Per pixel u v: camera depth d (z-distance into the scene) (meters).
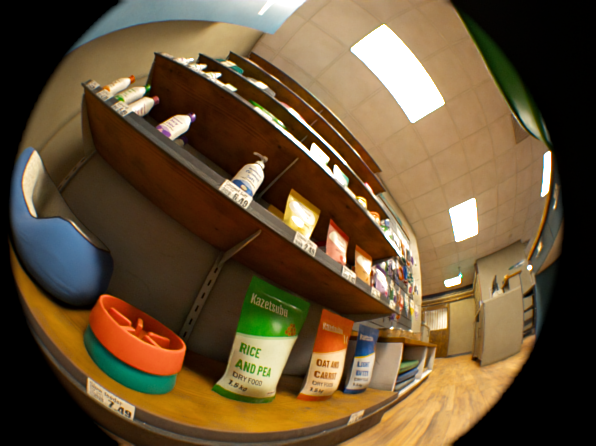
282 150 0.550
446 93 0.968
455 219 2.200
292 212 0.472
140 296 0.364
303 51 1.293
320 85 1.603
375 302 0.541
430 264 3.477
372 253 0.845
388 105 1.495
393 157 2.005
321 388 0.304
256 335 0.295
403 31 0.640
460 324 2.978
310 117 0.931
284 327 0.342
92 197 0.325
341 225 0.754
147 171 0.335
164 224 0.490
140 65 0.459
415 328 1.666
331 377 0.330
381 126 1.747
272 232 0.346
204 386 0.210
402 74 1.101
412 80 1.096
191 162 0.283
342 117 1.854
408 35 0.653
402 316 1.368
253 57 0.859
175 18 0.178
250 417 0.152
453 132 1.278
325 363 0.354
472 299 3.064
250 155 0.605
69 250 0.106
